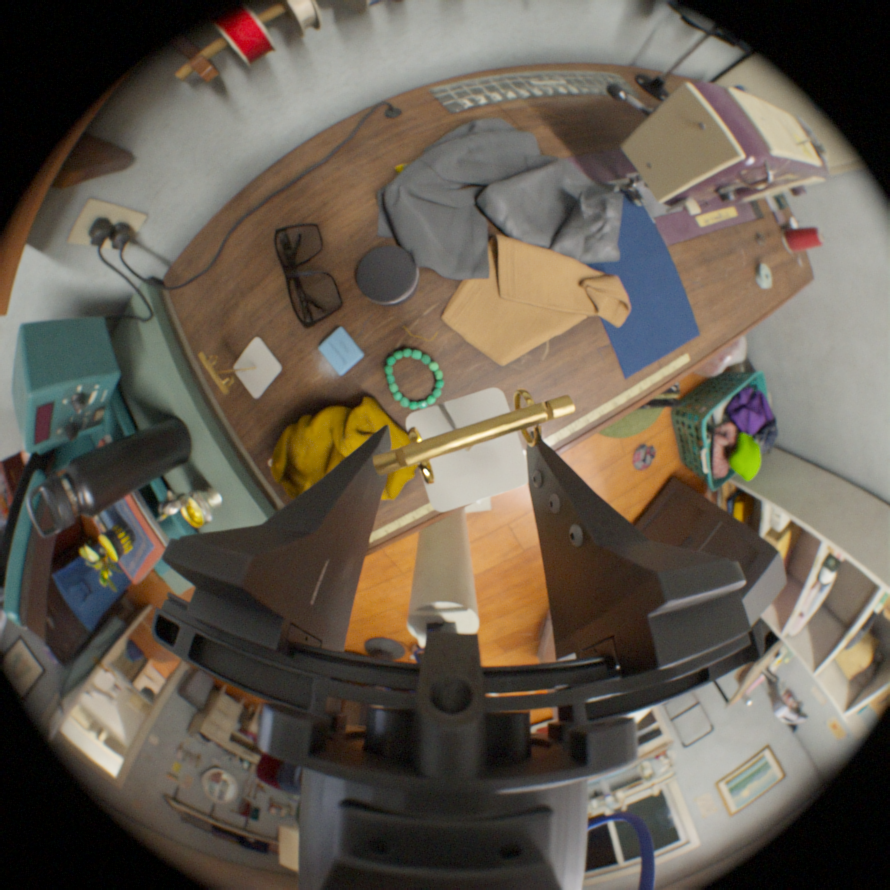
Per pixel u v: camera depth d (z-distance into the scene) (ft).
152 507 1.035
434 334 1.103
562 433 1.243
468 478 0.581
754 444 2.580
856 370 0.996
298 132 0.694
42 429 0.312
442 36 0.345
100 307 0.636
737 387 2.803
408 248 0.878
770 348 2.442
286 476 1.148
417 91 0.668
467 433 0.281
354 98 0.631
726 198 0.440
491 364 1.146
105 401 0.649
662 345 1.115
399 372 1.146
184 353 1.052
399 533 1.380
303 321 0.978
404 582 4.571
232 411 1.161
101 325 0.537
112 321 0.797
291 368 1.118
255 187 0.805
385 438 0.345
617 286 0.940
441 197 0.832
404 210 0.814
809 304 1.396
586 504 0.241
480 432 0.281
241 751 4.879
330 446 1.157
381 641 5.023
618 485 4.125
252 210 0.838
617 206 0.843
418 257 0.868
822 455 1.960
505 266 0.968
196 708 5.135
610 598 0.177
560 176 0.832
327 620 0.227
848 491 1.367
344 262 0.989
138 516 0.836
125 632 3.763
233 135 0.479
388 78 0.566
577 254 0.934
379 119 0.733
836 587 1.547
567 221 0.879
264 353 1.076
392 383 1.135
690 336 1.095
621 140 0.749
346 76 0.467
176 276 0.902
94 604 2.948
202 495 1.023
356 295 1.038
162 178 0.405
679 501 3.644
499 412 0.585
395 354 1.096
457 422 0.586
